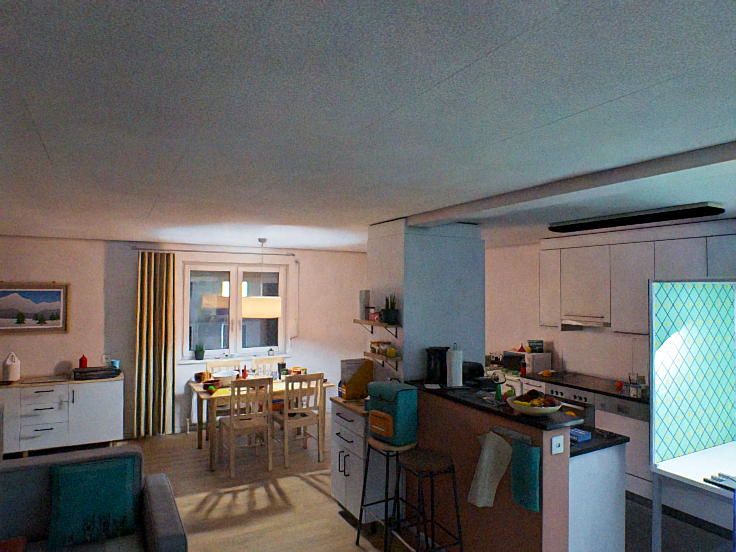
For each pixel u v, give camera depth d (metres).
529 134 1.664
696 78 1.199
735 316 2.957
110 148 1.852
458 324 3.814
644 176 1.995
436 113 1.473
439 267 3.735
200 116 1.506
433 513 3.073
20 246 5.059
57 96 1.340
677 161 1.876
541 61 1.126
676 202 2.918
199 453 5.065
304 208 3.255
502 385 5.152
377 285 3.915
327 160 2.026
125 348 5.534
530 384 4.797
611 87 1.265
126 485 2.596
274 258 6.441
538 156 1.939
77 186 2.556
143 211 3.405
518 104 1.393
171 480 4.339
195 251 5.756
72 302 5.285
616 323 4.279
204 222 3.975
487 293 6.244
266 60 1.132
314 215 3.566
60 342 5.218
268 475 4.489
